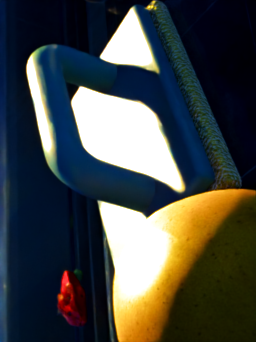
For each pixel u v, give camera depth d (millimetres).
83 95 407
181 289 231
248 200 244
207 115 339
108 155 372
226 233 234
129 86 373
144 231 256
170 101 343
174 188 324
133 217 343
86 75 379
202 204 246
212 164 323
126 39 386
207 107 343
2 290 466
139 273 243
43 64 359
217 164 321
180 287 231
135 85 368
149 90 358
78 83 381
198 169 316
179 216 246
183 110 339
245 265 228
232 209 240
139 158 351
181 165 324
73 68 375
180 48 369
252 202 243
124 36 388
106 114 383
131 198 331
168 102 343
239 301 225
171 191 326
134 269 246
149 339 235
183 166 323
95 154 382
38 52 366
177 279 232
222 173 317
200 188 317
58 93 346
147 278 239
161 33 378
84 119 400
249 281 226
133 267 248
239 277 227
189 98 347
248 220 236
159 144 341
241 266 228
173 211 252
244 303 225
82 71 377
